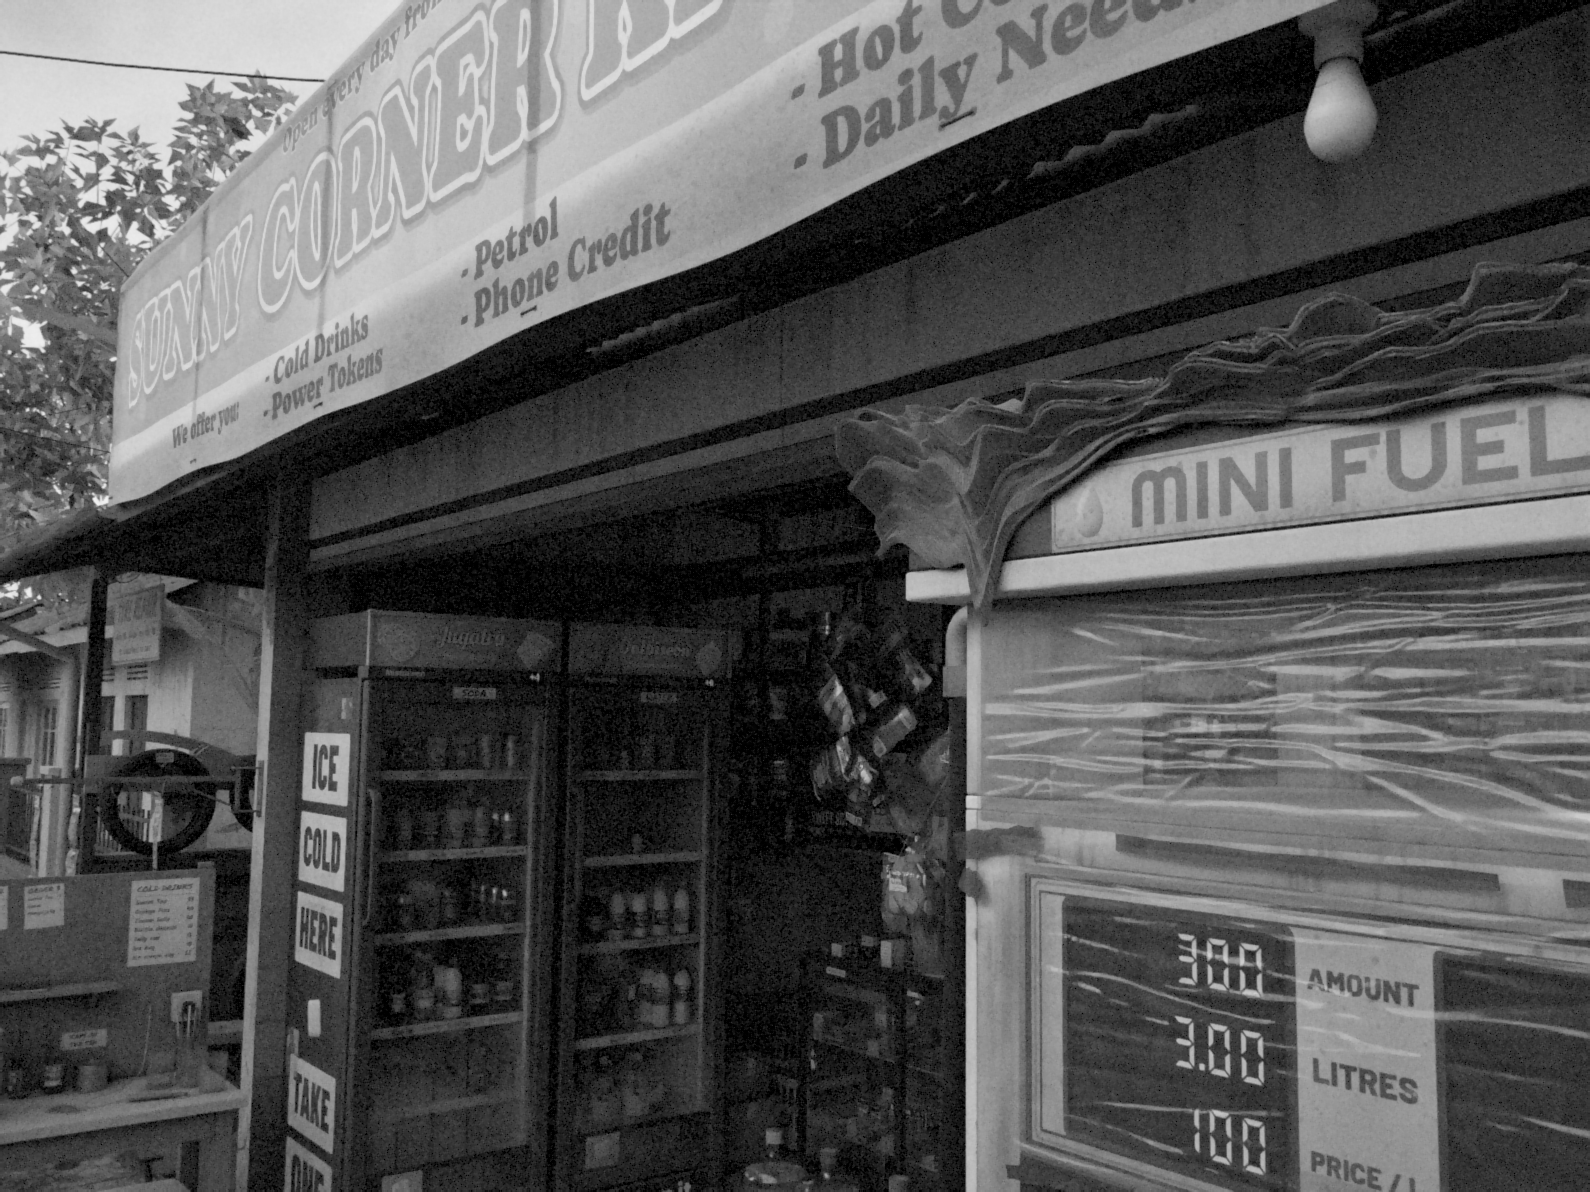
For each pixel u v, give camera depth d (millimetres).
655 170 2007
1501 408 841
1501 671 3166
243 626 10234
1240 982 987
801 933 6044
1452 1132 863
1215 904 1011
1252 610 1269
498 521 3688
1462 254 1683
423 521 4101
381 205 2843
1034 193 2306
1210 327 1963
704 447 2957
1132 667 1238
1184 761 3882
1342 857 954
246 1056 4691
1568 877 839
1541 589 1052
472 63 2546
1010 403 1237
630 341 3309
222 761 7947
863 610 4273
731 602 5938
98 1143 3911
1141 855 1086
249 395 3468
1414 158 1735
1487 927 855
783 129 1765
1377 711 1476
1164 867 1068
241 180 3685
